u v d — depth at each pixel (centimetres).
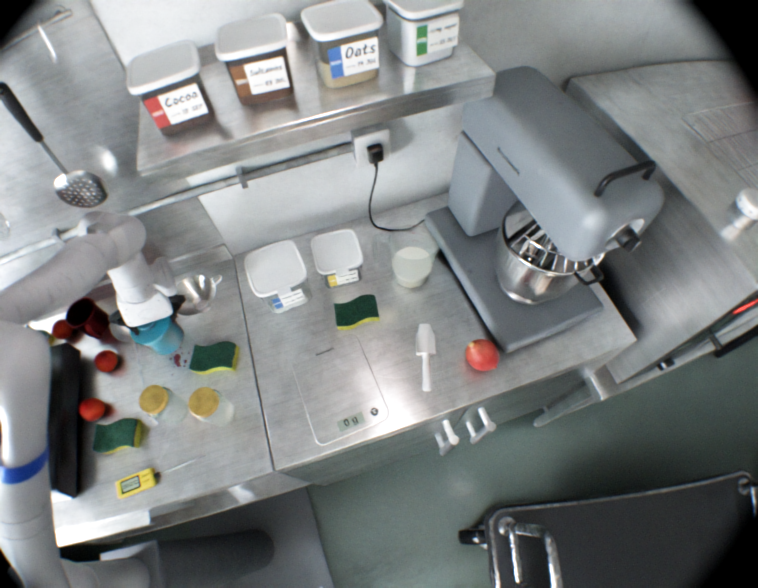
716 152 72.5
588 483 152.9
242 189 91.6
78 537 80.0
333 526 153.0
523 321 88.1
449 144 99.7
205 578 91.4
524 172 65.6
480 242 99.5
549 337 91.0
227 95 59.5
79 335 100.3
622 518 121.0
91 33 53.6
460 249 98.8
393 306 97.9
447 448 96.9
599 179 56.9
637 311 91.9
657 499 122.4
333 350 91.4
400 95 56.2
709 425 158.2
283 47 53.1
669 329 83.1
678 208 71.8
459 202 96.9
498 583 115.7
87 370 95.1
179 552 84.7
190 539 97.6
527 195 67.2
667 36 86.2
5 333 35.1
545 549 87.5
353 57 53.9
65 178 66.4
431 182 110.0
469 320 94.6
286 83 55.0
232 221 99.1
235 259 108.6
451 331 93.6
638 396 168.1
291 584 142.4
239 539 122.6
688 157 73.9
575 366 89.1
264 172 86.7
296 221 106.4
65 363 89.2
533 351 89.7
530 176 64.4
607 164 58.4
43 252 85.9
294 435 84.4
